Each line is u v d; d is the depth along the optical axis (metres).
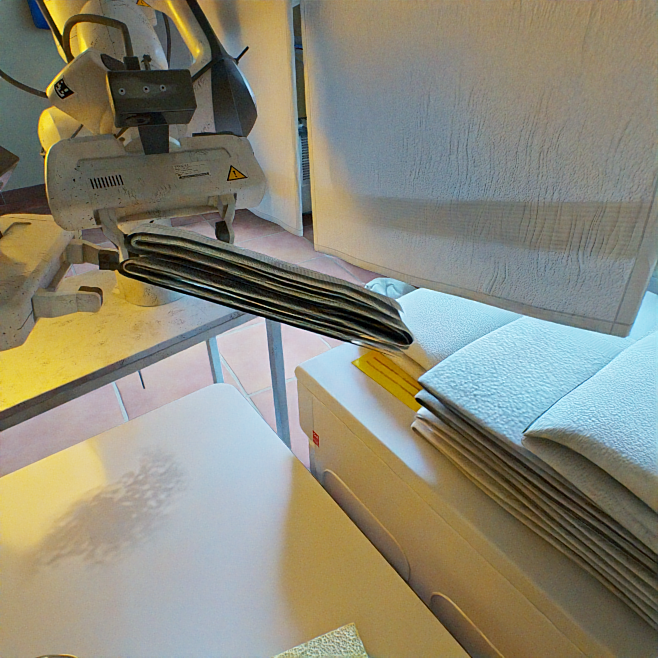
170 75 0.412
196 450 0.719
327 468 0.748
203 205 0.507
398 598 0.546
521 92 0.379
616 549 0.414
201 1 0.999
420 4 0.444
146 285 1.010
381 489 0.627
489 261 0.461
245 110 0.612
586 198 0.352
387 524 0.649
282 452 0.715
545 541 0.482
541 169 0.381
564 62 0.340
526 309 0.433
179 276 0.411
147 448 0.723
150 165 0.480
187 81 0.418
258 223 3.200
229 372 2.001
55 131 0.800
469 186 0.458
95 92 0.458
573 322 0.392
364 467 0.645
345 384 0.669
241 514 0.633
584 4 0.316
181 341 0.958
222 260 0.427
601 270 0.359
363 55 0.545
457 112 0.444
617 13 0.300
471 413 0.496
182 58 1.269
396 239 0.585
